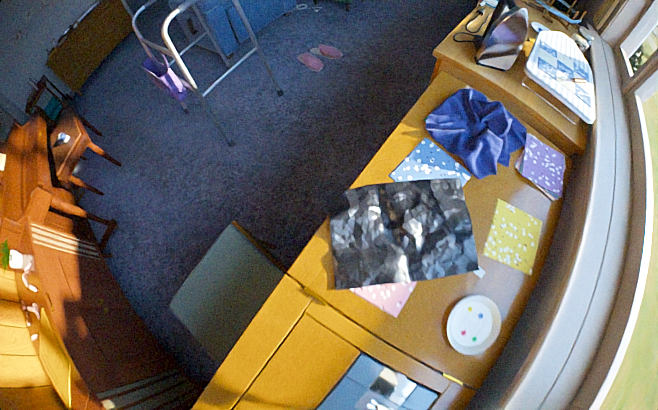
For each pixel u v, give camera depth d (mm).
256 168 1326
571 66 520
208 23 1198
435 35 1725
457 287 432
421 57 1623
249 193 1281
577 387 284
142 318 1032
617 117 493
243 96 1484
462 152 488
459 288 432
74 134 853
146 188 1277
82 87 1693
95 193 1254
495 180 499
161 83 851
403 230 450
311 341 399
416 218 458
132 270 1114
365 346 399
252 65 1579
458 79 644
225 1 1221
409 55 1624
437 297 427
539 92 568
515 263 446
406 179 493
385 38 1682
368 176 493
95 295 691
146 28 1947
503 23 426
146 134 1404
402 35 1703
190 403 675
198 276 685
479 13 672
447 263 439
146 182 1289
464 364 388
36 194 496
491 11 699
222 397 351
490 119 522
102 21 1282
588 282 350
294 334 401
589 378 279
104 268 909
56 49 879
